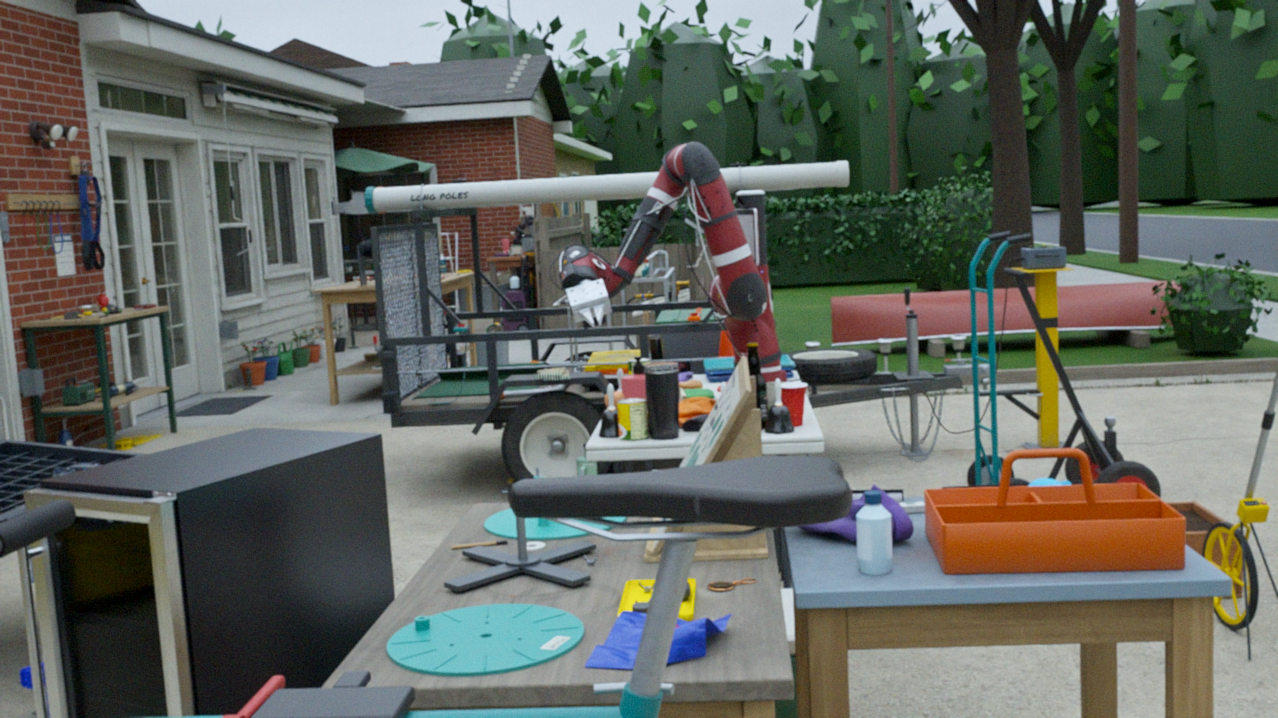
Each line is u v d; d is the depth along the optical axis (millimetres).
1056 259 6122
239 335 10665
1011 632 1983
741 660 1636
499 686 1597
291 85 11463
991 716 3161
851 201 17736
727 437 2488
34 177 7598
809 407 3564
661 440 3189
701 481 938
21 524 1232
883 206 17401
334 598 2601
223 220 13345
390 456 7055
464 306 16696
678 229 17716
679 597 971
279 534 2459
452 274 10231
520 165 17189
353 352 12736
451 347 7089
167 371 8223
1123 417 7022
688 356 6127
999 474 5290
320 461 2560
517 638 1750
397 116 16628
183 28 9045
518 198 5792
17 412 7251
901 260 17547
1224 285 8777
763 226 3611
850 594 1967
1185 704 1976
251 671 2396
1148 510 2084
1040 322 4985
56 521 1287
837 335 10171
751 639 1712
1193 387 7886
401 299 6184
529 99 16461
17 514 3663
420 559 4899
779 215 17643
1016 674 3423
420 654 1707
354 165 14448
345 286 9267
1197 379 8064
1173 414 7030
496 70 17962
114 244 8503
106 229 8472
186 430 8363
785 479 929
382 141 16986
